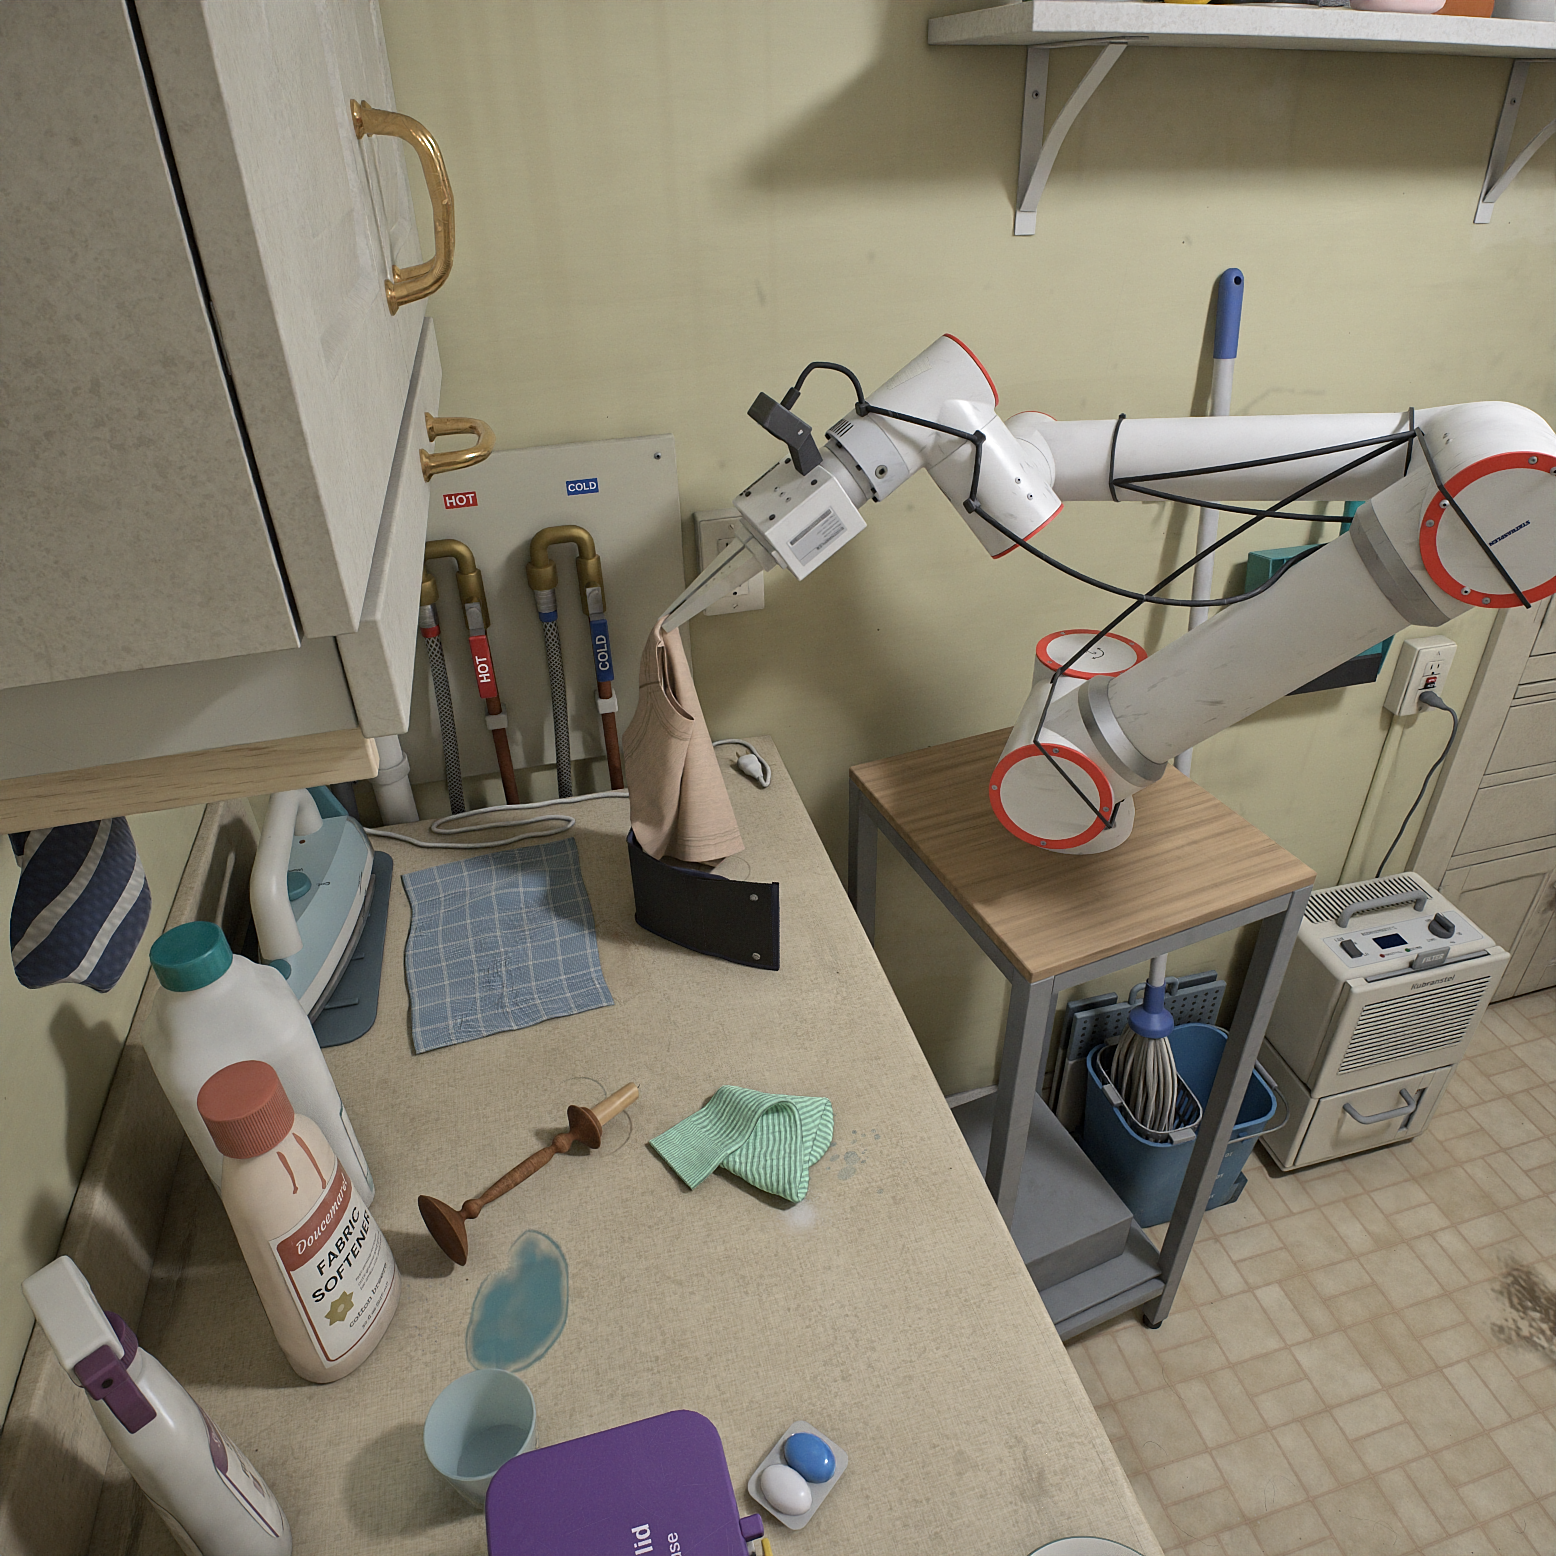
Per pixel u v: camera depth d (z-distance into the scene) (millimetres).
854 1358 705
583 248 1037
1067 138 1090
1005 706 1467
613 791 1290
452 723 1222
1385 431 885
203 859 1028
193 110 277
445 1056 940
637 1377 697
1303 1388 1546
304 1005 955
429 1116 884
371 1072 925
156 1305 742
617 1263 768
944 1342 712
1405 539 777
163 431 317
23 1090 669
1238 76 1095
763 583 1247
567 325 1071
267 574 348
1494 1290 1659
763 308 1110
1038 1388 683
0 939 672
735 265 1080
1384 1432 1486
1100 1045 1801
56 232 283
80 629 342
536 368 1086
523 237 1018
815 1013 974
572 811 1256
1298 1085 1746
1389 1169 1862
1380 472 891
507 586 1187
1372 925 1692
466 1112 887
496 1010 984
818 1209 802
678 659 988
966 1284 747
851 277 1114
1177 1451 1481
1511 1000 2194
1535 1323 1608
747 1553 500
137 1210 758
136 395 310
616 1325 728
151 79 277
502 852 1189
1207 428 945
